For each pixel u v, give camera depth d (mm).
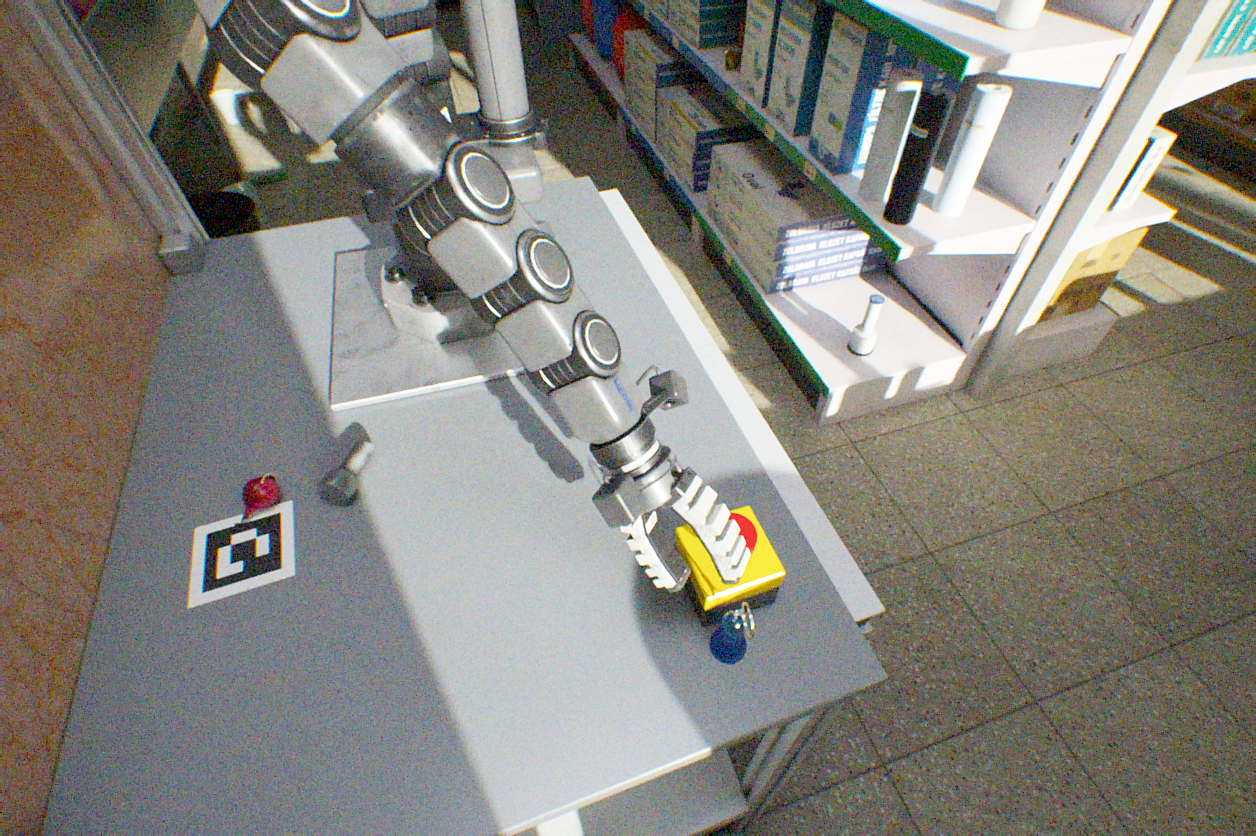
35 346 544
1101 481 1521
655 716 474
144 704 479
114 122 731
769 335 1823
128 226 757
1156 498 1489
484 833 425
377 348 729
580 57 3027
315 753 457
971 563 1374
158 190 795
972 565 1371
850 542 1407
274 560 559
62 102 686
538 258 357
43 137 635
